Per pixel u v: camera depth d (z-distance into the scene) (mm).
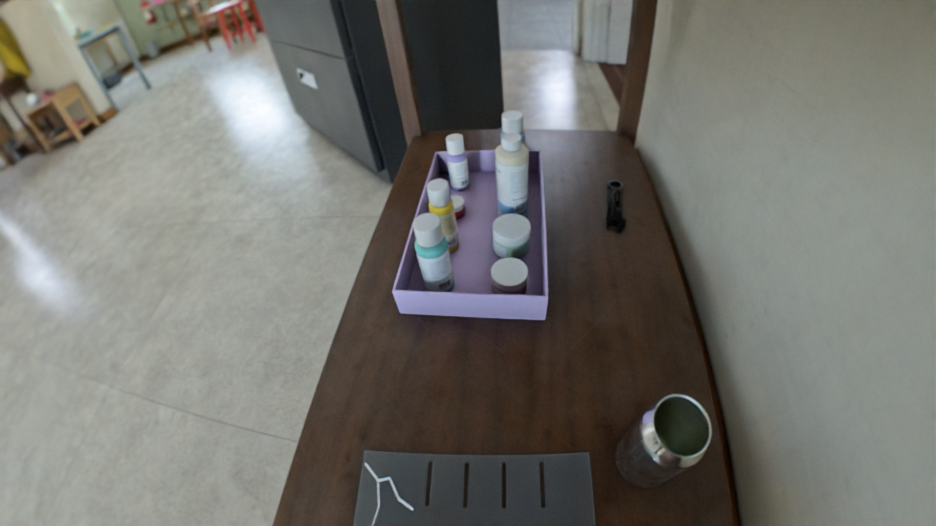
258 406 669
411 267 567
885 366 194
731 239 465
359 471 389
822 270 279
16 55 1961
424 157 795
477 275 554
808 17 254
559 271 542
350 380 468
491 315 500
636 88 686
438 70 946
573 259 554
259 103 1824
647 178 819
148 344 805
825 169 269
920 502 140
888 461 175
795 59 288
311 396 674
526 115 1286
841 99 234
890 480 169
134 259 1058
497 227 549
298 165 1261
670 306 475
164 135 1841
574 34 1643
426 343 492
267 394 685
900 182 182
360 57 795
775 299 358
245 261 958
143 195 1363
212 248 1021
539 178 666
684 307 470
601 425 388
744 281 429
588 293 510
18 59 1987
